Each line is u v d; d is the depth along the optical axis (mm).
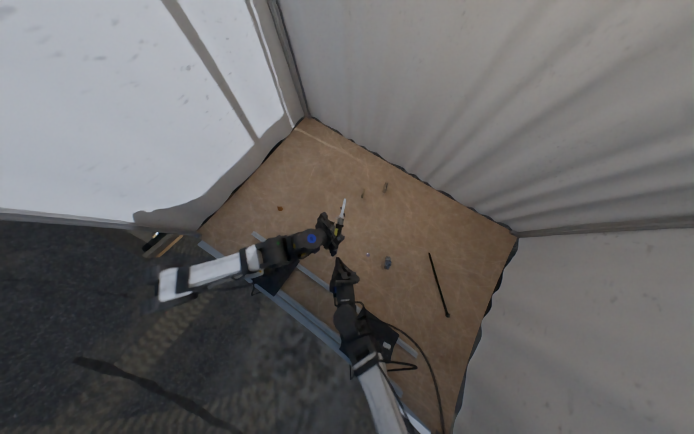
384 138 865
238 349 1424
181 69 553
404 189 946
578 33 388
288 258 466
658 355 473
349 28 565
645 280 539
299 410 1337
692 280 506
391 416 375
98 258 1603
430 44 478
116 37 465
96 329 1478
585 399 511
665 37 367
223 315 1483
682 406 441
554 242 751
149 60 505
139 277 1562
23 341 1476
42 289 1552
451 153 711
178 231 778
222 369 1396
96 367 1423
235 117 734
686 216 548
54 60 440
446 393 722
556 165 557
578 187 587
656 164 484
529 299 695
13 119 444
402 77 586
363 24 531
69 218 542
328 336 763
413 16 470
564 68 419
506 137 553
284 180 952
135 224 652
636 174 515
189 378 1389
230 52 620
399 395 700
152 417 1350
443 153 729
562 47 403
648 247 581
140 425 1345
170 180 666
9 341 1479
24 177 491
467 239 878
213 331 1456
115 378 1405
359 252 855
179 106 580
